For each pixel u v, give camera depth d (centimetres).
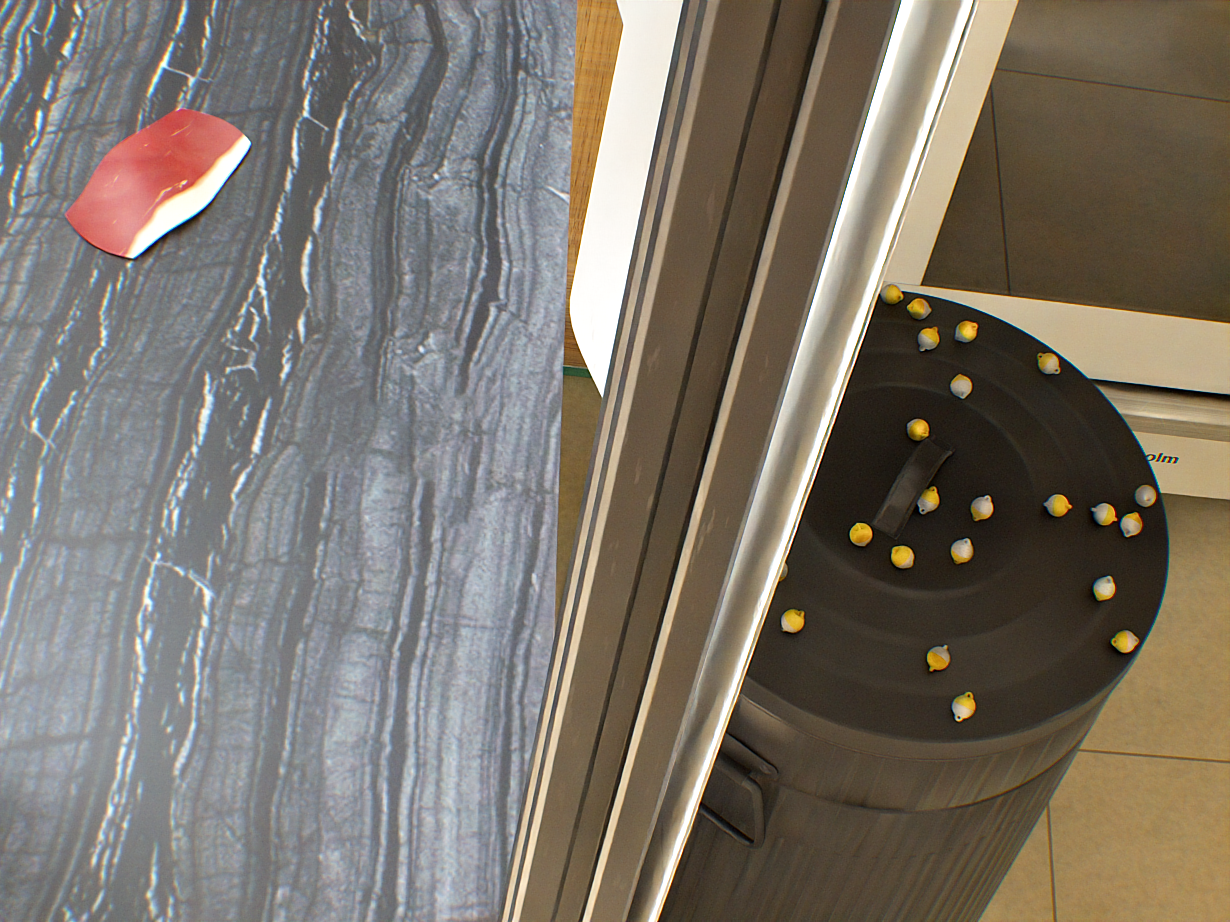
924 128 39.4
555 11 119.4
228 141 111.1
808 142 39.4
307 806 92.2
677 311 43.0
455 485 101.9
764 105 39.7
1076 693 127.4
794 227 41.1
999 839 139.8
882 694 125.5
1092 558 131.9
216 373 103.6
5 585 96.0
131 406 102.0
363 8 117.8
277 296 106.5
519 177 112.5
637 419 45.6
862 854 135.5
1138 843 186.8
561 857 60.4
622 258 98.6
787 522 48.8
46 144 109.9
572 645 52.3
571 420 203.4
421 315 107.0
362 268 108.1
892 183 41.3
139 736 92.9
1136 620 130.6
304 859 90.9
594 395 205.2
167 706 93.9
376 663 96.4
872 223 42.7
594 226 101.6
